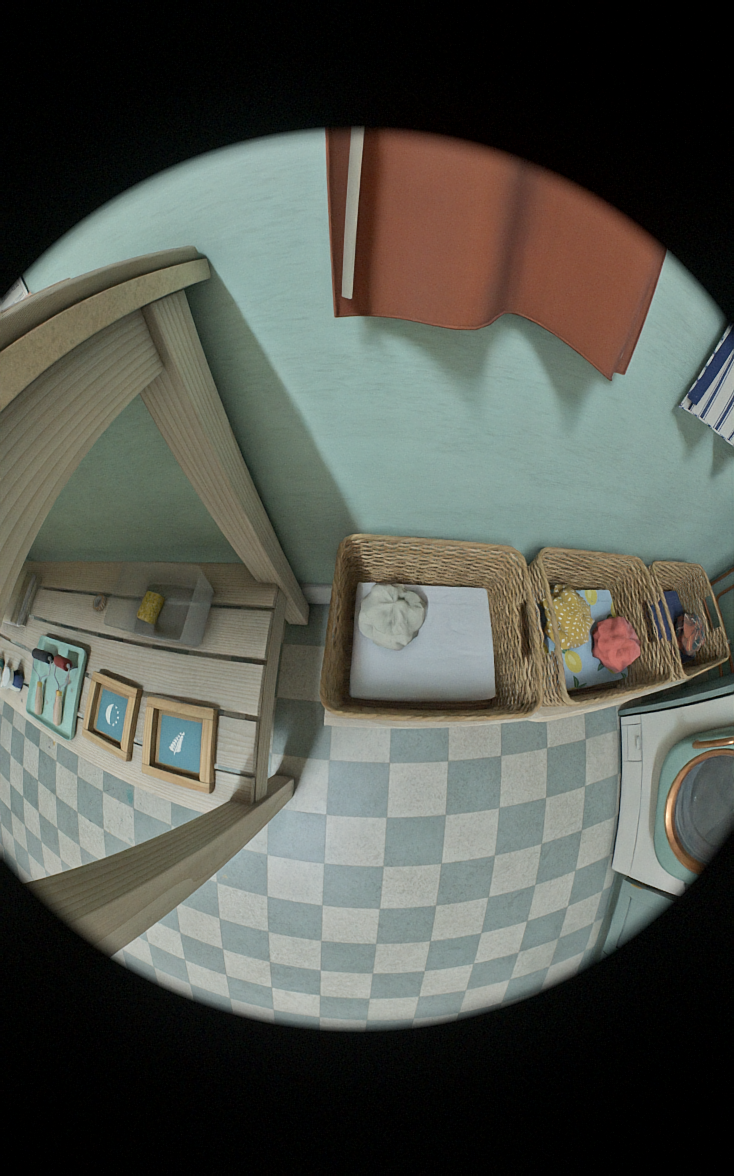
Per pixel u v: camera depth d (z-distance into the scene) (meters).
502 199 0.056
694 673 0.317
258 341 0.241
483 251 0.096
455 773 0.660
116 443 0.344
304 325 0.227
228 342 0.236
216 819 0.307
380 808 0.625
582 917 0.315
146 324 0.141
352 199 0.084
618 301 0.092
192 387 0.222
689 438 0.228
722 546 0.423
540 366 0.236
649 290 0.085
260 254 0.149
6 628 0.543
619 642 0.406
